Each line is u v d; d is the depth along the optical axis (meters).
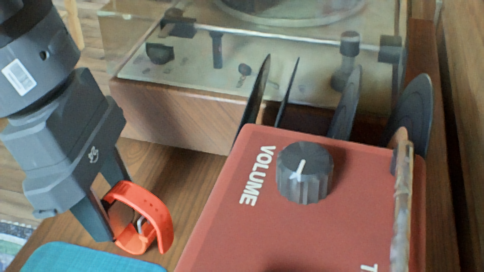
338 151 0.269
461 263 0.527
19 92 0.361
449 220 0.504
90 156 0.413
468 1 0.673
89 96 0.428
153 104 0.555
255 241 0.221
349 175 0.254
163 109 0.555
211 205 0.239
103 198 0.450
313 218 0.231
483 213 0.470
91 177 0.410
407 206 0.212
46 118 0.378
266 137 0.279
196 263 0.212
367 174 0.254
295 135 0.280
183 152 0.593
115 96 0.564
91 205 0.426
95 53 2.410
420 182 0.250
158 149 0.598
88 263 0.466
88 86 0.428
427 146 0.326
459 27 0.715
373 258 0.213
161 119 0.563
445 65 0.791
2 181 1.712
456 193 0.594
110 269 0.461
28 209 1.607
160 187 0.547
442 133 0.615
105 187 0.548
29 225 1.553
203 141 0.563
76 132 0.406
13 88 0.359
